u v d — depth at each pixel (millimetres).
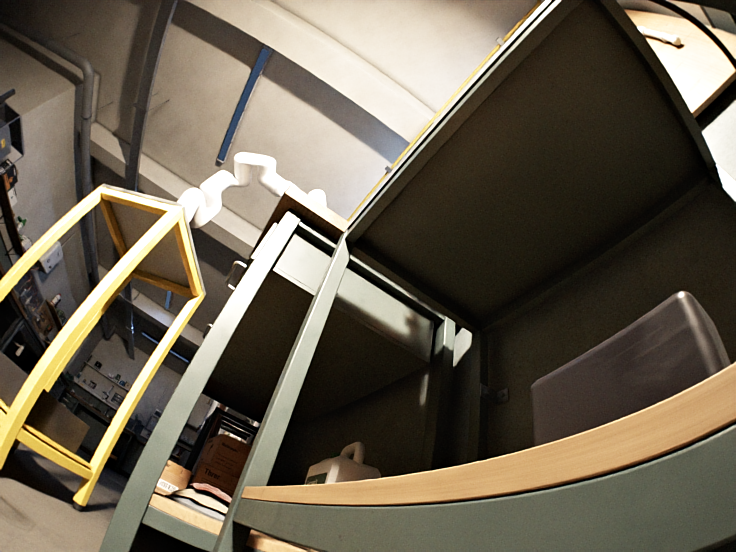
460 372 857
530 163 522
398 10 1859
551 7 336
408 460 820
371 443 1018
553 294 666
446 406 761
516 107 465
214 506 512
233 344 1009
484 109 481
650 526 51
